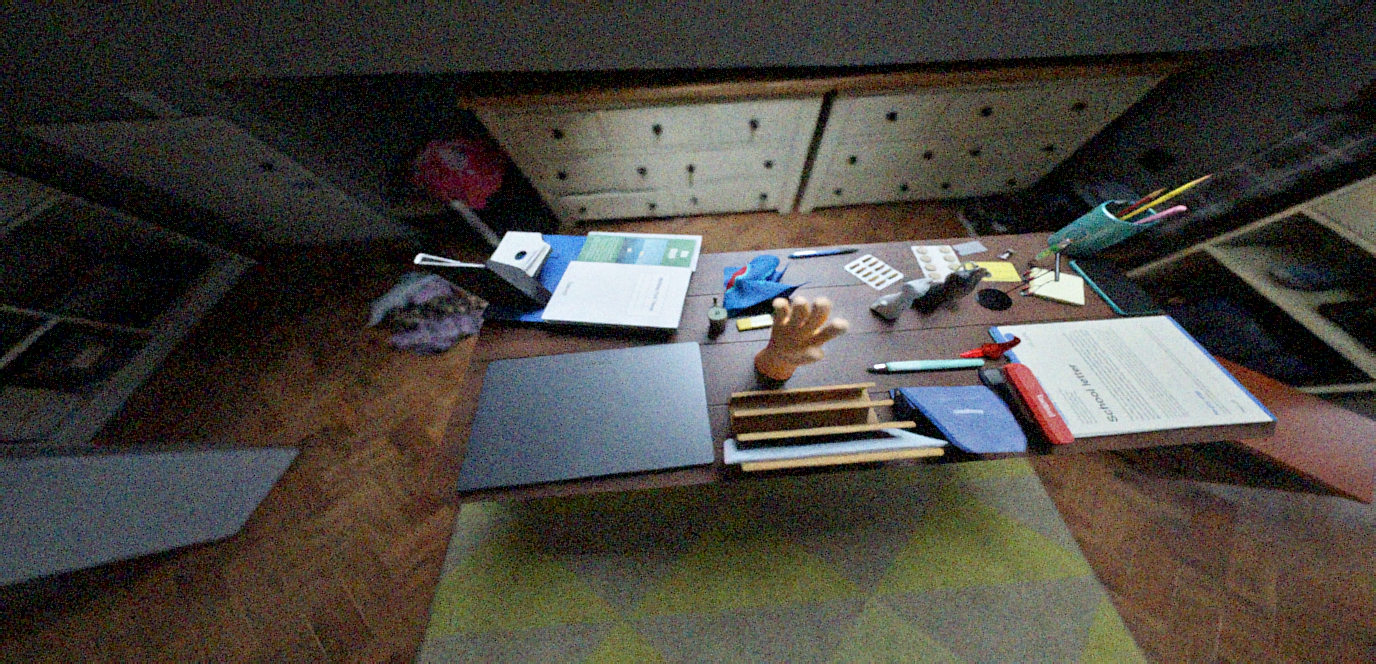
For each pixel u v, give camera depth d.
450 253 1.692
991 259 0.582
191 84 0.999
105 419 1.223
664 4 0.897
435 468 0.404
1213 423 0.413
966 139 1.418
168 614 0.917
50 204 1.152
